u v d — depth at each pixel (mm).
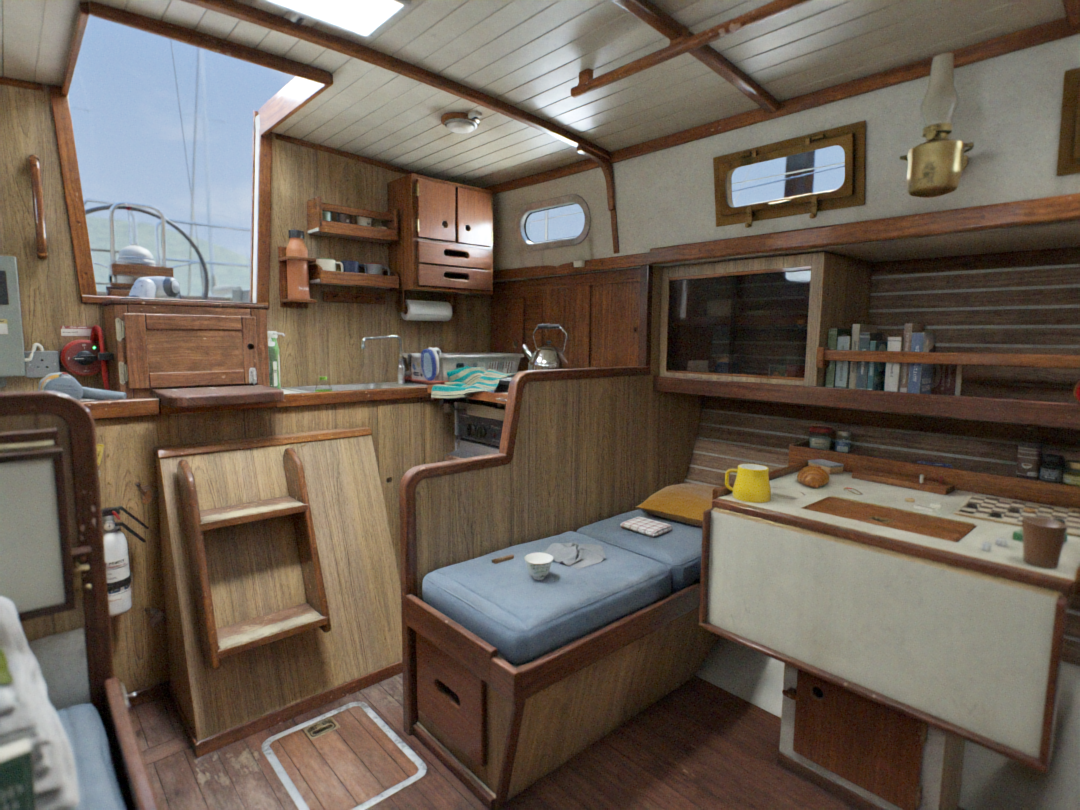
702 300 2532
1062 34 1317
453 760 1578
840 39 1463
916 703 1252
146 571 1838
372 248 2620
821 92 1703
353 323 2591
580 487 2118
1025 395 1830
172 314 1914
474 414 2418
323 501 2041
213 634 1619
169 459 1786
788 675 1585
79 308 1953
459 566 1711
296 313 2424
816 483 1739
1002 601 1129
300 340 2444
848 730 1464
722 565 1578
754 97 1733
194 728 1657
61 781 829
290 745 1674
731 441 2484
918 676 1246
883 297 2126
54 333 1916
